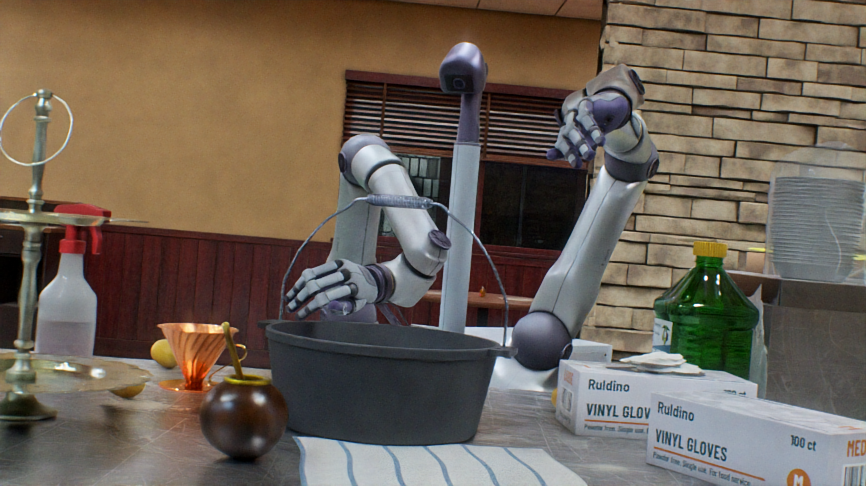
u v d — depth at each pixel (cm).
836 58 356.3
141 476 98.3
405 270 169.3
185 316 799.9
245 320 801.8
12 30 793.7
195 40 799.6
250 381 107.1
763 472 110.2
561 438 135.1
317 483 100.7
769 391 173.1
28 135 794.7
